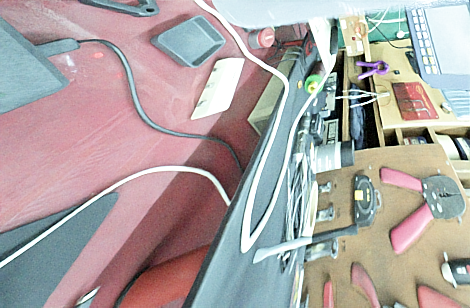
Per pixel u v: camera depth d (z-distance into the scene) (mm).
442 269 439
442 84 417
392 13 1005
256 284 320
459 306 415
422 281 440
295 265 430
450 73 419
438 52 431
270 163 352
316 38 441
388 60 926
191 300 237
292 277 418
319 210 528
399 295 433
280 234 379
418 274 445
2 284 211
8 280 213
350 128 733
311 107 577
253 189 301
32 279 222
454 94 728
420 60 435
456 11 445
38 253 223
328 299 434
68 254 236
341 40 1101
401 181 532
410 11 465
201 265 252
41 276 225
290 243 312
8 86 187
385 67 864
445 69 422
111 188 254
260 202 326
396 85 780
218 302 261
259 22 53
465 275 430
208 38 365
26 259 218
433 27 445
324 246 482
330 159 540
